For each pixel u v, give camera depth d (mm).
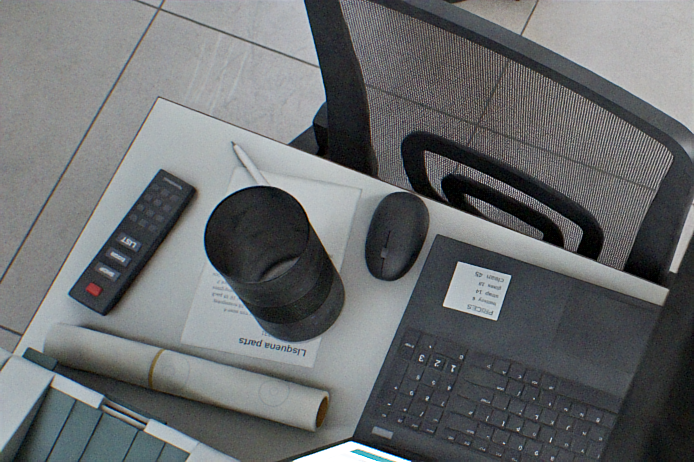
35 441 1465
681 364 557
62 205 2493
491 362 1599
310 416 1559
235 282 1452
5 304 2432
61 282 1658
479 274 1636
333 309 1609
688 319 562
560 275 1636
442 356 1603
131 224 1664
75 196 2498
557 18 2608
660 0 2618
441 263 1642
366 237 1673
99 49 2596
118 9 2624
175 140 1718
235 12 2619
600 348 1604
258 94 2562
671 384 553
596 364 1599
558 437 1569
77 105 2558
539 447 1565
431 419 1577
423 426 1575
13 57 2592
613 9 2613
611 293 1628
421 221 1653
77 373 1620
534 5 2619
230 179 1700
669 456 554
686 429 560
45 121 2548
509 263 1641
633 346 1605
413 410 1581
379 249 1637
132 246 1652
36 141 2535
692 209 2478
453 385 1591
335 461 1421
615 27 2600
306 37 2600
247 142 1716
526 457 1562
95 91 2567
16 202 2495
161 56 2590
